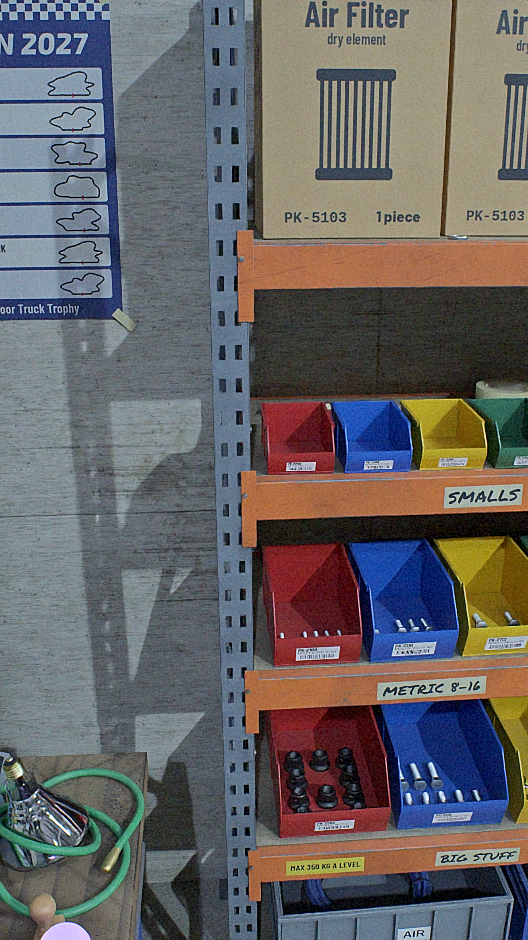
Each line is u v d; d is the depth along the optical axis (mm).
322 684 1449
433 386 1804
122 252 1662
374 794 1727
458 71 1224
